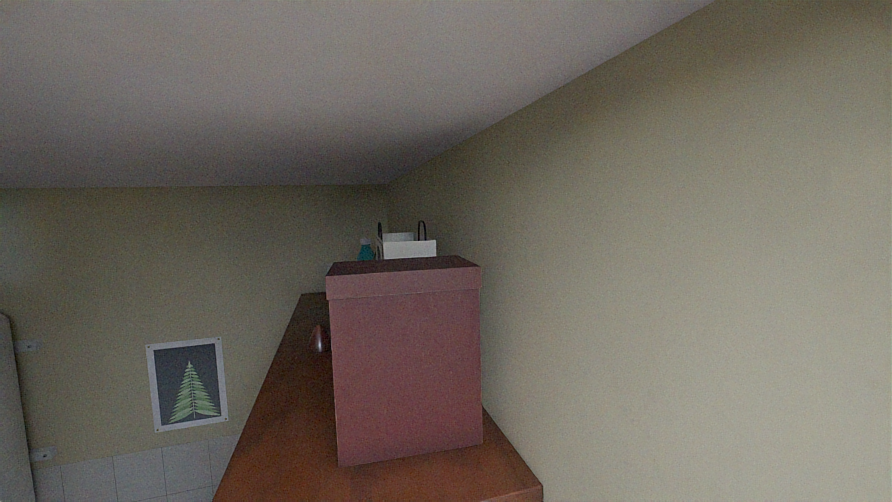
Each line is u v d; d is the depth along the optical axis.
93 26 0.275
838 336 0.209
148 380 1.799
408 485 0.542
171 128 0.601
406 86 0.430
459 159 0.822
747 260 0.254
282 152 0.871
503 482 0.542
